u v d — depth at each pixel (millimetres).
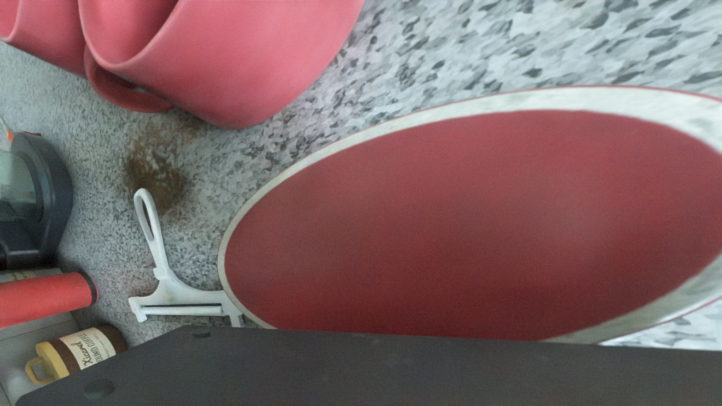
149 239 228
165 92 102
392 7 88
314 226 62
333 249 61
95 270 361
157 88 99
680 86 61
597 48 66
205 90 99
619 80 66
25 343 461
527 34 73
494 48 77
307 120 117
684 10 58
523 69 75
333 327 68
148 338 317
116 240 287
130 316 332
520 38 74
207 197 174
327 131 114
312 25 84
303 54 94
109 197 265
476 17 77
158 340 69
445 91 86
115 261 307
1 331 448
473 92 82
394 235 52
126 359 57
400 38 89
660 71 62
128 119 203
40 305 320
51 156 290
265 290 79
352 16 92
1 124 428
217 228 177
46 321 503
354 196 54
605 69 67
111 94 142
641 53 63
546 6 69
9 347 443
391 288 55
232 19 72
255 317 84
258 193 68
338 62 103
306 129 119
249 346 51
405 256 52
